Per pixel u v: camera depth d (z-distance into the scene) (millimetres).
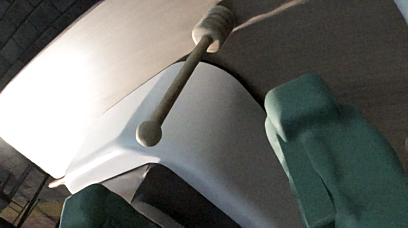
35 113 361
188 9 192
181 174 212
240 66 225
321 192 59
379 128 235
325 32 181
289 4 171
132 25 214
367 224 52
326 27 177
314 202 58
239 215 239
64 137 395
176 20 202
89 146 262
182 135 201
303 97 67
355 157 62
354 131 66
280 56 207
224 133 216
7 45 1278
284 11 176
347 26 172
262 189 241
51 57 264
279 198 256
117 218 91
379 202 54
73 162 273
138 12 202
